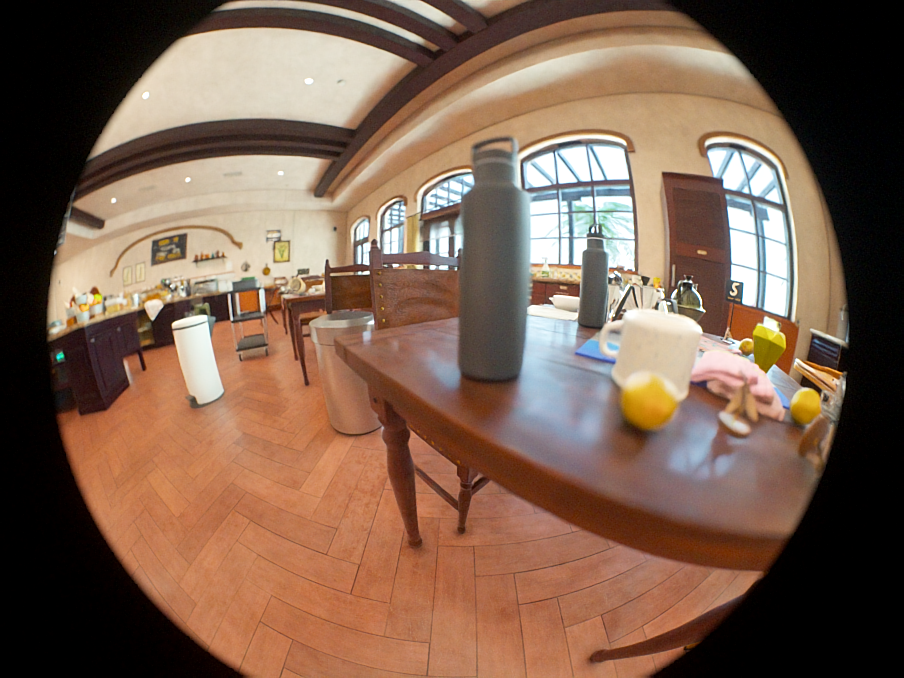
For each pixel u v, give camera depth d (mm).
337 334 988
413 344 350
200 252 4016
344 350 338
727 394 118
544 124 2096
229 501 488
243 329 3686
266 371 1853
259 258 5620
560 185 2355
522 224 184
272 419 1154
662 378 114
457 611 306
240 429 970
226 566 209
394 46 1065
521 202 179
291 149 2939
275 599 199
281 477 740
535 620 238
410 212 4557
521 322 208
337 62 1222
